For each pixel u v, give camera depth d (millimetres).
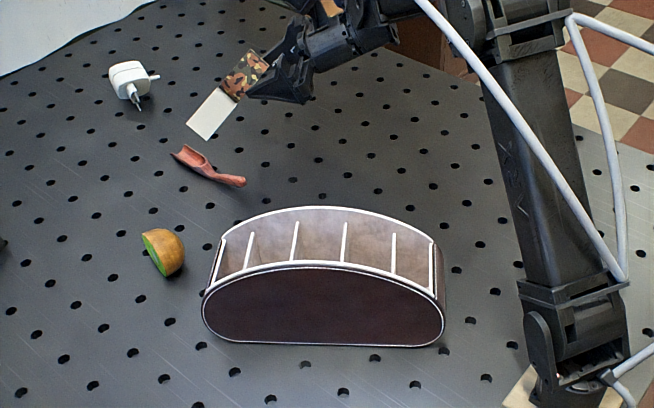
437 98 996
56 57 1111
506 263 771
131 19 1190
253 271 618
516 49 502
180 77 1057
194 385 675
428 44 2026
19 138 963
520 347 692
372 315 657
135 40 1149
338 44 808
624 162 884
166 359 697
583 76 2303
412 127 950
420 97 999
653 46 491
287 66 804
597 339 550
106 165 915
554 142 524
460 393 658
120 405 662
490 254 781
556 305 532
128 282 771
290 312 661
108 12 1170
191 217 840
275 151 924
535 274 559
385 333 679
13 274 785
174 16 1192
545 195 526
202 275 774
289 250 703
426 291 628
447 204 841
